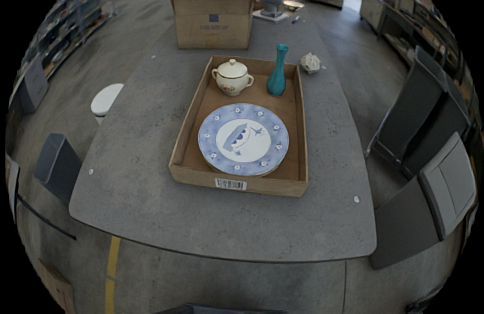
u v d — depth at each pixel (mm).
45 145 939
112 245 1004
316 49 834
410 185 690
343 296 896
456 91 779
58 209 1055
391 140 1175
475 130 1074
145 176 467
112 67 2003
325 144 540
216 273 988
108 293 816
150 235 391
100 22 2848
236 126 523
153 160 492
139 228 397
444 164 529
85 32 2656
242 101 607
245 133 512
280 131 506
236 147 489
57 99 1741
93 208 406
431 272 834
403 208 739
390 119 1111
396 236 784
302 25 994
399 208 767
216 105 594
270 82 591
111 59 2117
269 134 514
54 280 552
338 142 546
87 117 1560
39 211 991
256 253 386
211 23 689
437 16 1144
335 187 471
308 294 923
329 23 2969
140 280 914
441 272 774
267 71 668
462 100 703
